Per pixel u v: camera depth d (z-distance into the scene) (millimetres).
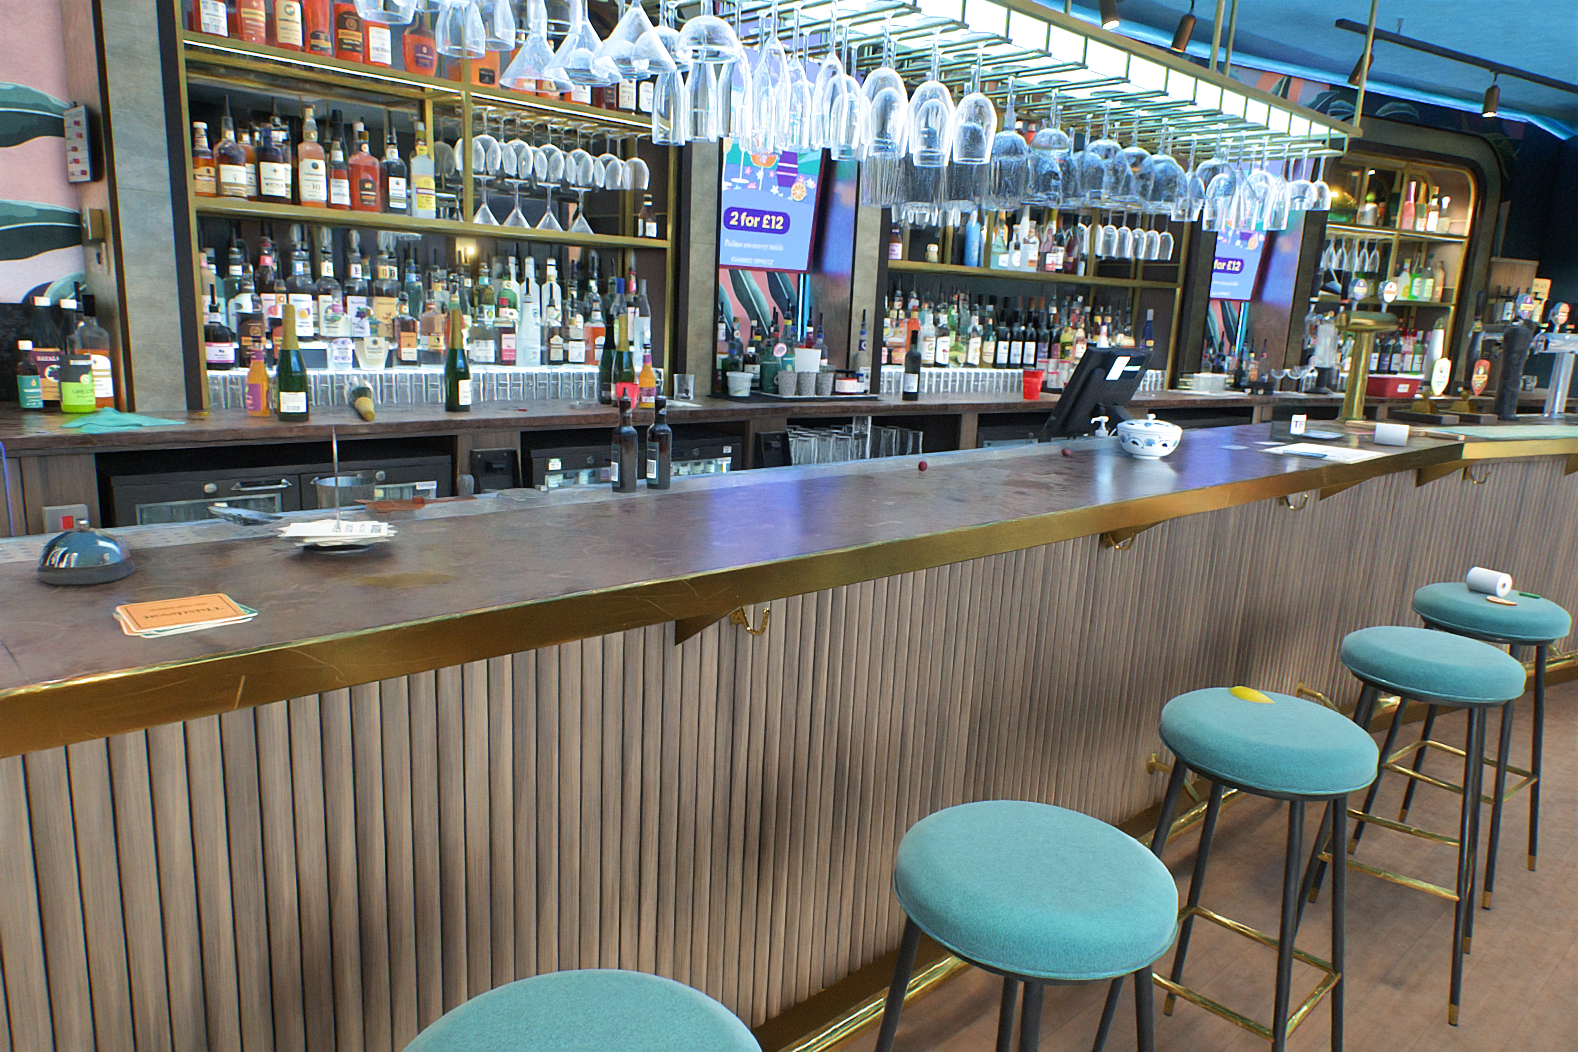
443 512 1544
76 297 3076
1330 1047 2184
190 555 1237
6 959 1104
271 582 1145
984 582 2170
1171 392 6108
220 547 1280
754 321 4835
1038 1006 1235
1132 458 2516
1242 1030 2221
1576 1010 2348
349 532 1289
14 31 2994
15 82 3016
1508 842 3109
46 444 2564
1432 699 2228
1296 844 1745
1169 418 5779
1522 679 2222
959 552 1613
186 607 1027
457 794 1424
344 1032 1379
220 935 1244
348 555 1273
